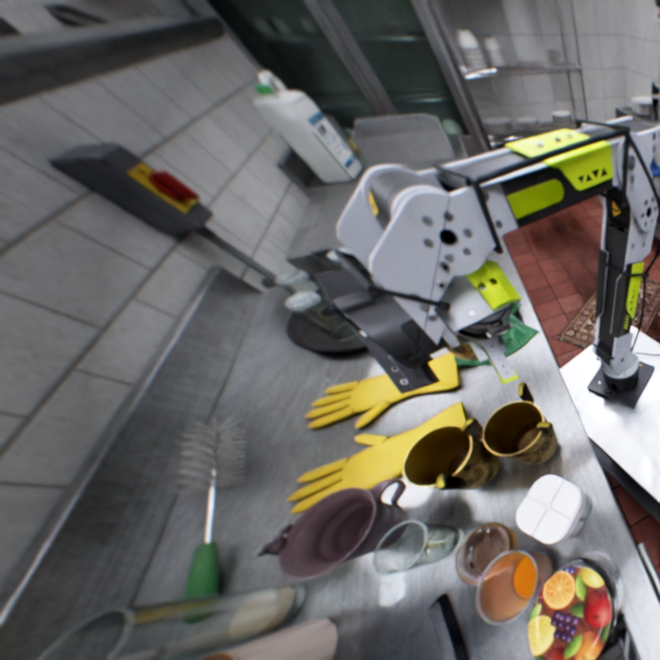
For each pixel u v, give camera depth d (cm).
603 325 45.0
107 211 47.7
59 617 28.9
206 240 61.2
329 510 33.4
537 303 195.2
